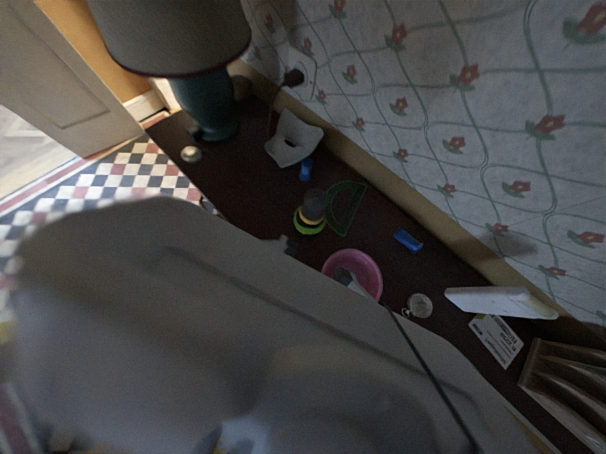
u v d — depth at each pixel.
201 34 0.249
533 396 0.314
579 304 0.293
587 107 0.173
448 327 0.356
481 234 0.343
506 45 0.184
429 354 0.086
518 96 0.201
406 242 0.389
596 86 0.162
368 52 0.280
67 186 1.278
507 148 0.237
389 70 0.276
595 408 0.270
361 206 0.438
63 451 0.810
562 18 0.153
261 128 0.503
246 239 0.091
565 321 0.330
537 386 0.317
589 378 0.280
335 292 0.091
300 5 0.302
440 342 0.103
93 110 1.187
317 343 0.061
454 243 0.404
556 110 0.188
